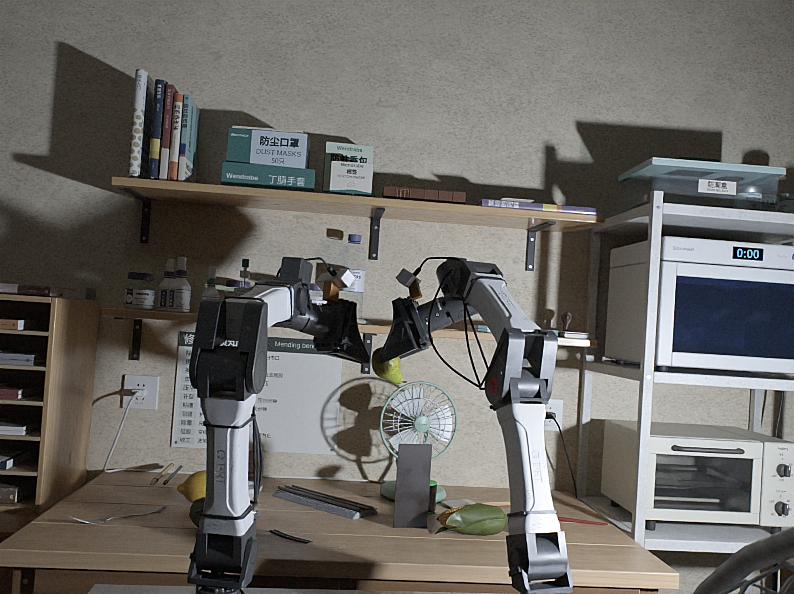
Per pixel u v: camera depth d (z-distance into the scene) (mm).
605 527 1645
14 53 1898
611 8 2045
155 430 1909
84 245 1903
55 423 1627
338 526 1516
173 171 1738
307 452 1938
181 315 1706
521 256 2006
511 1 2020
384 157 1979
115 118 1917
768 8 2087
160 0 1934
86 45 1915
